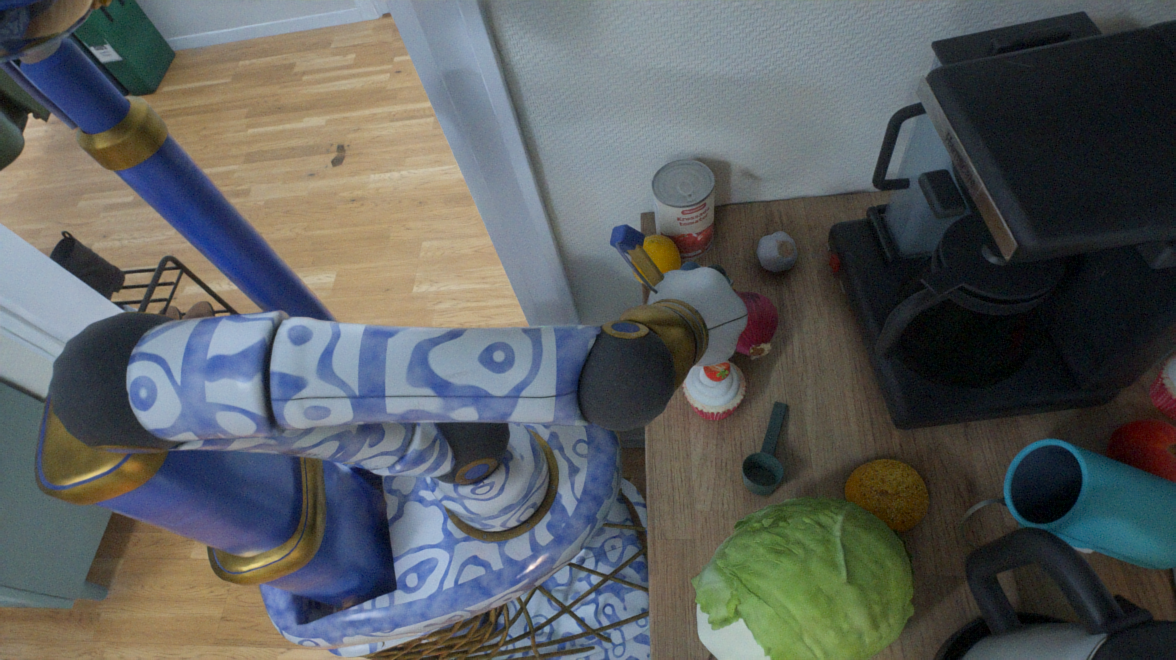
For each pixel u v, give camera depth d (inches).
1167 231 16.25
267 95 111.57
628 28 26.74
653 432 29.35
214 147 106.73
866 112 29.80
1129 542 21.06
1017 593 23.55
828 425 28.01
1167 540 20.93
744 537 21.44
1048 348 26.10
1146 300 20.70
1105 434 25.73
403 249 86.83
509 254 40.23
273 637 63.40
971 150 18.35
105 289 70.76
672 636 24.95
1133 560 21.81
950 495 25.66
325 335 15.67
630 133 31.51
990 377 25.86
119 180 107.00
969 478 25.85
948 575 24.25
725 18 26.16
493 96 29.13
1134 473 21.44
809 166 32.81
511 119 30.21
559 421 16.66
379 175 95.42
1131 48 18.81
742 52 27.45
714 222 34.82
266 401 15.23
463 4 25.42
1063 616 22.93
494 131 31.18
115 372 15.57
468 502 29.29
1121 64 18.59
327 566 28.76
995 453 26.14
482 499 29.12
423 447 24.39
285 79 113.05
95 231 101.28
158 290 91.73
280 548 26.36
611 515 52.98
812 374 29.34
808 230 33.41
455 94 29.42
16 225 105.99
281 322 16.28
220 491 22.48
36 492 61.70
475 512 29.41
